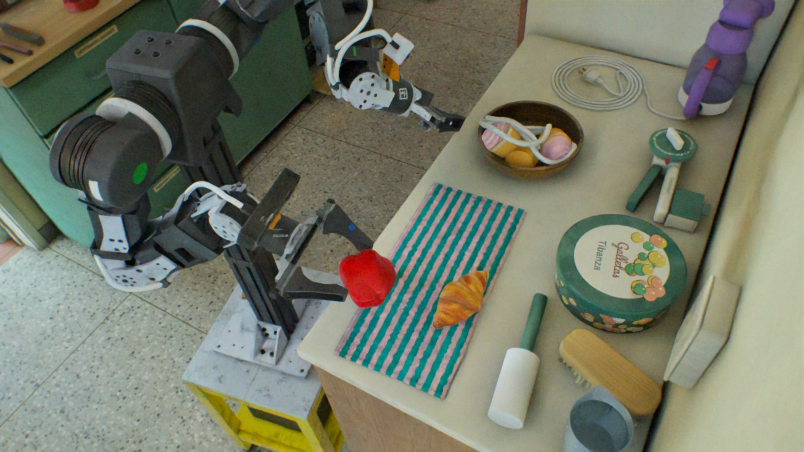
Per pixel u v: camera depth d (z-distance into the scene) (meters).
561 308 0.921
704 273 0.911
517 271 0.973
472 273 0.972
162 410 1.778
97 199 0.735
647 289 0.855
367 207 2.249
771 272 0.487
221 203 0.811
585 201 1.059
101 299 2.062
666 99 1.222
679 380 0.632
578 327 0.898
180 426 1.741
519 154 1.067
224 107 0.881
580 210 1.047
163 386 1.829
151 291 2.068
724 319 0.561
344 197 2.292
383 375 0.871
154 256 0.857
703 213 0.978
